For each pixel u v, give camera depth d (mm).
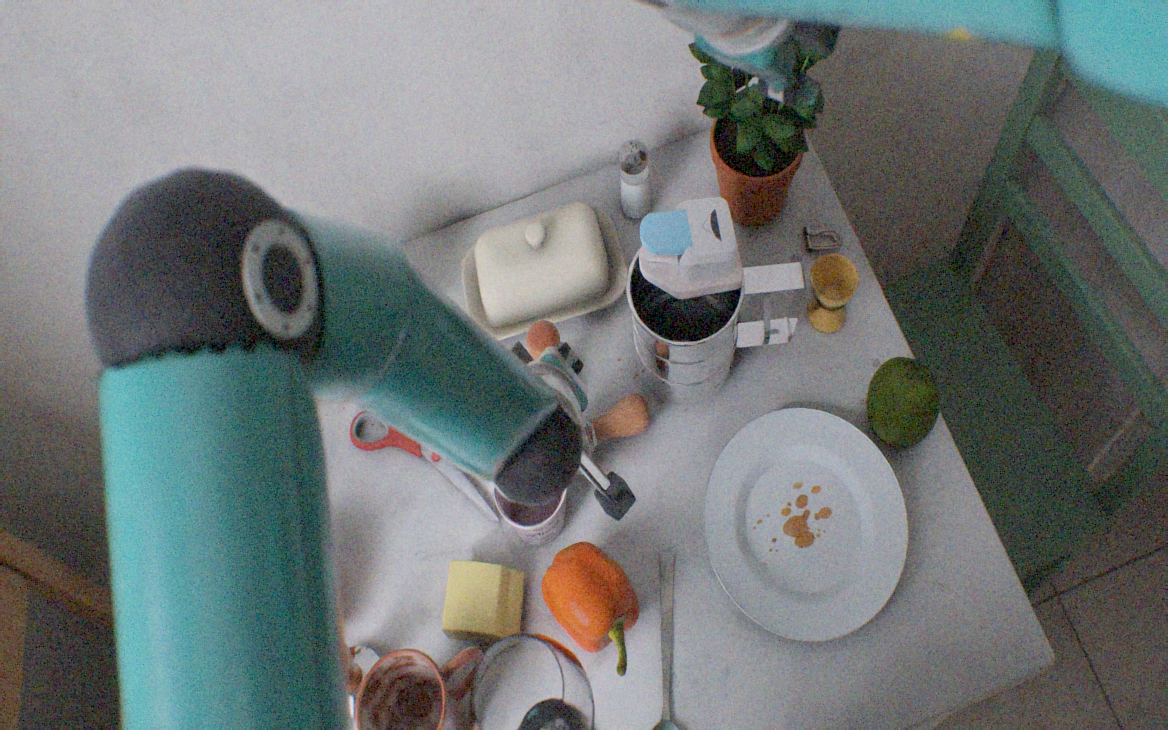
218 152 864
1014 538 1106
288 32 792
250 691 308
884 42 1056
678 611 821
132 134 816
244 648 309
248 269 322
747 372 917
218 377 315
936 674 772
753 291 834
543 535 837
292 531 327
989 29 259
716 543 826
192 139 842
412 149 944
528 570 853
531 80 927
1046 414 1170
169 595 305
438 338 452
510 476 579
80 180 833
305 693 322
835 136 1161
